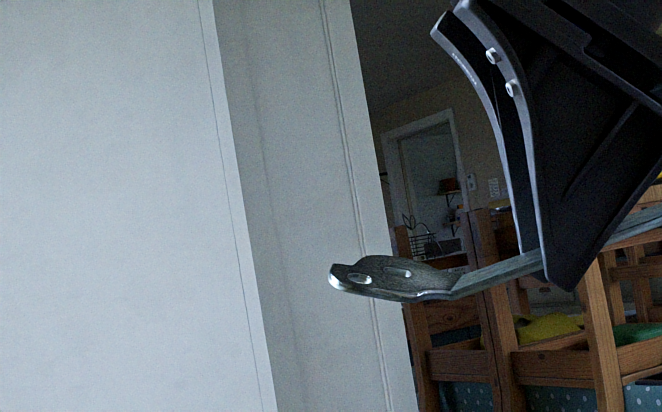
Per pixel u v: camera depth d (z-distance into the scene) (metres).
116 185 1.282
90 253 1.256
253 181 1.416
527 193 0.425
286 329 1.417
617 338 2.434
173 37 1.342
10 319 1.200
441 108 7.118
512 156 0.424
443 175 10.854
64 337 1.227
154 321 1.283
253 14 1.479
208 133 1.349
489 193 6.733
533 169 0.381
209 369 1.308
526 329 2.740
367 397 1.529
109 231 1.270
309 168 1.515
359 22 4.767
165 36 1.337
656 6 0.387
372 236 1.584
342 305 1.521
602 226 0.387
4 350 1.192
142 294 1.280
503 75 0.384
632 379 2.218
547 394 2.458
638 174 0.384
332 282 0.402
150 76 1.321
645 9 0.384
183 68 1.343
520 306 3.054
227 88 1.407
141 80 1.314
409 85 6.912
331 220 1.533
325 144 1.550
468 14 0.368
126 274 1.274
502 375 2.526
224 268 1.335
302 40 1.549
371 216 1.590
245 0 1.471
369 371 1.542
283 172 1.474
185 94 1.340
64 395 1.218
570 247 0.387
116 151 1.287
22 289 1.211
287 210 1.467
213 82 1.361
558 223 0.386
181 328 1.298
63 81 1.266
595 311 2.191
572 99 0.383
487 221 2.540
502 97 0.425
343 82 1.592
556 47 0.367
